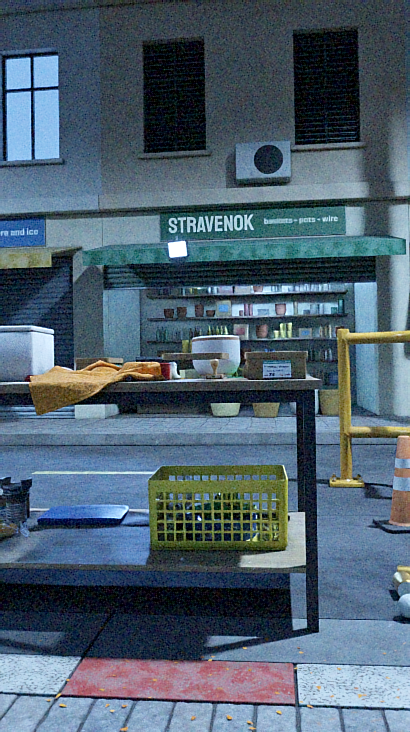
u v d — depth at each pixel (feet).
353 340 14.407
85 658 5.968
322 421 26.619
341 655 5.944
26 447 22.777
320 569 8.498
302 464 9.010
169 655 6.008
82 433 23.022
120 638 6.408
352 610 7.045
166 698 5.223
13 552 7.219
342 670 5.649
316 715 4.940
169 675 5.609
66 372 7.450
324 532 10.398
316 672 5.621
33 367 8.293
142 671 5.692
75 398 6.618
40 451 21.573
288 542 7.451
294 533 7.850
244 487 7.129
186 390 6.565
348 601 7.318
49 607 7.285
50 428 25.470
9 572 8.583
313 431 6.488
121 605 7.315
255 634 6.451
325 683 5.422
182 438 22.626
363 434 14.374
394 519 10.582
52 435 23.133
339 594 7.549
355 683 5.411
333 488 14.134
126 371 7.411
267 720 4.882
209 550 7.178
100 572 8.527
